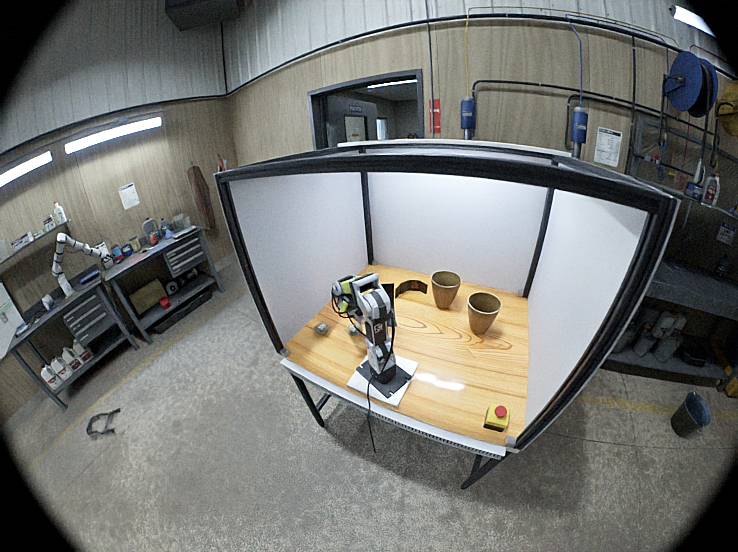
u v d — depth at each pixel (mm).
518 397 707
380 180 1305
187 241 2279
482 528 743
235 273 3242
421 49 1494
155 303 2261
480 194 1083
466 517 816
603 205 401
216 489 918
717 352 830
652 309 1263
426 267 1440
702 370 798
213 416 1369
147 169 2038
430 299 1247
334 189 1135
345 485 1038
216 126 2713
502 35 1158
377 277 707
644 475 599
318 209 1064
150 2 1051
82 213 1418
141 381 1524
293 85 2174
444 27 1310
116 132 1464
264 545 688
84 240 1494
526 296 1172
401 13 1377
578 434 1043
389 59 1650
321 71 1966
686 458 480
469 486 894
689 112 560
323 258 1171
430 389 795
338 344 1018
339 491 1006
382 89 4058
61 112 841
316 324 1135
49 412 829
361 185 1344
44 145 786
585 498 685
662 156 919
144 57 1426
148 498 712
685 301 795
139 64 1417
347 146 1099
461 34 1291
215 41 2112
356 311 946
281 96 2312
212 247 3180
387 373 790
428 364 894
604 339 296
